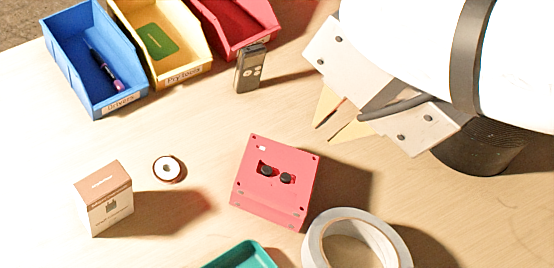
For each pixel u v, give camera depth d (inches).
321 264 24.00
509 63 10.30
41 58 37.85
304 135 30.63
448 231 25.86
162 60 35.94
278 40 35.98
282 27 36.76
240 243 25.90
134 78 35.17
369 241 25.62
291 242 26.51
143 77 33.43
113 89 34.76
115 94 34.44
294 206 25.56
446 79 11.80
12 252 28.12
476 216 26.17
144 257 26.99
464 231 25.76
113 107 33.32
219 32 34.55
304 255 25.28
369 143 29.71
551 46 9.75
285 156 27.47
